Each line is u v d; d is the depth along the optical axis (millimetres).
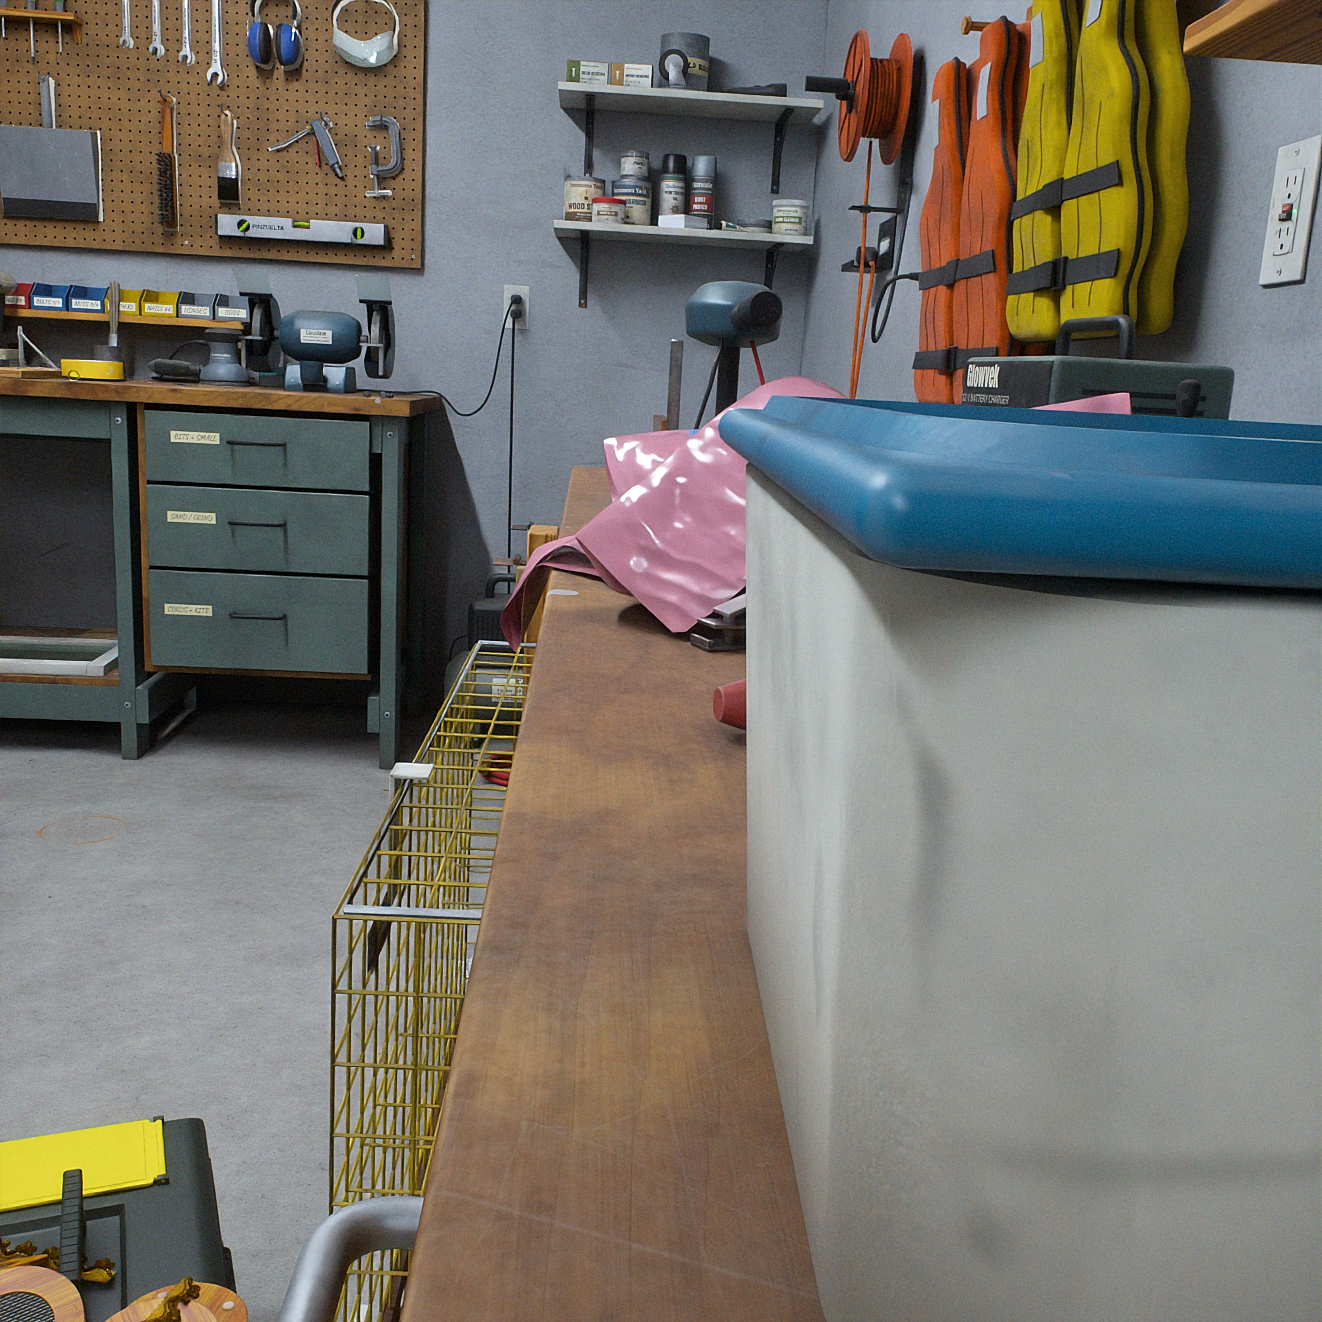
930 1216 96
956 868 88
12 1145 1211
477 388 3626
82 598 3694
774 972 154
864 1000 99
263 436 3009
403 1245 261
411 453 3539
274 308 3274
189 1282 1005
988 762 85
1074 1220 90
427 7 3410
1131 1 1229
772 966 156
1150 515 73
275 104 3417
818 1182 116
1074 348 1587
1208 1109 87
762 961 169
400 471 3103
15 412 2995
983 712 84
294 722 3586
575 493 938
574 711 337
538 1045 169
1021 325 1502
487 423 3648
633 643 426
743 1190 141
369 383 3608
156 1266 1070
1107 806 82
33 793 2906
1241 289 1183
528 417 3651
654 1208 137
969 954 89
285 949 2213
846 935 101
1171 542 73
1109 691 80
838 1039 105
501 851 237
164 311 3393
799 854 127
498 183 3513
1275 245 1116
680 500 453
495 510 3702
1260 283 1141
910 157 2453
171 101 3373
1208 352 1241
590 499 900
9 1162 1186
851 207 2485
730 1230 135
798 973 129
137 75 3385
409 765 790
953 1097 92
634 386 3648
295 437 3014
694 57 3336
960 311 1729
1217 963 84
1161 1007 85
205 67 3389
